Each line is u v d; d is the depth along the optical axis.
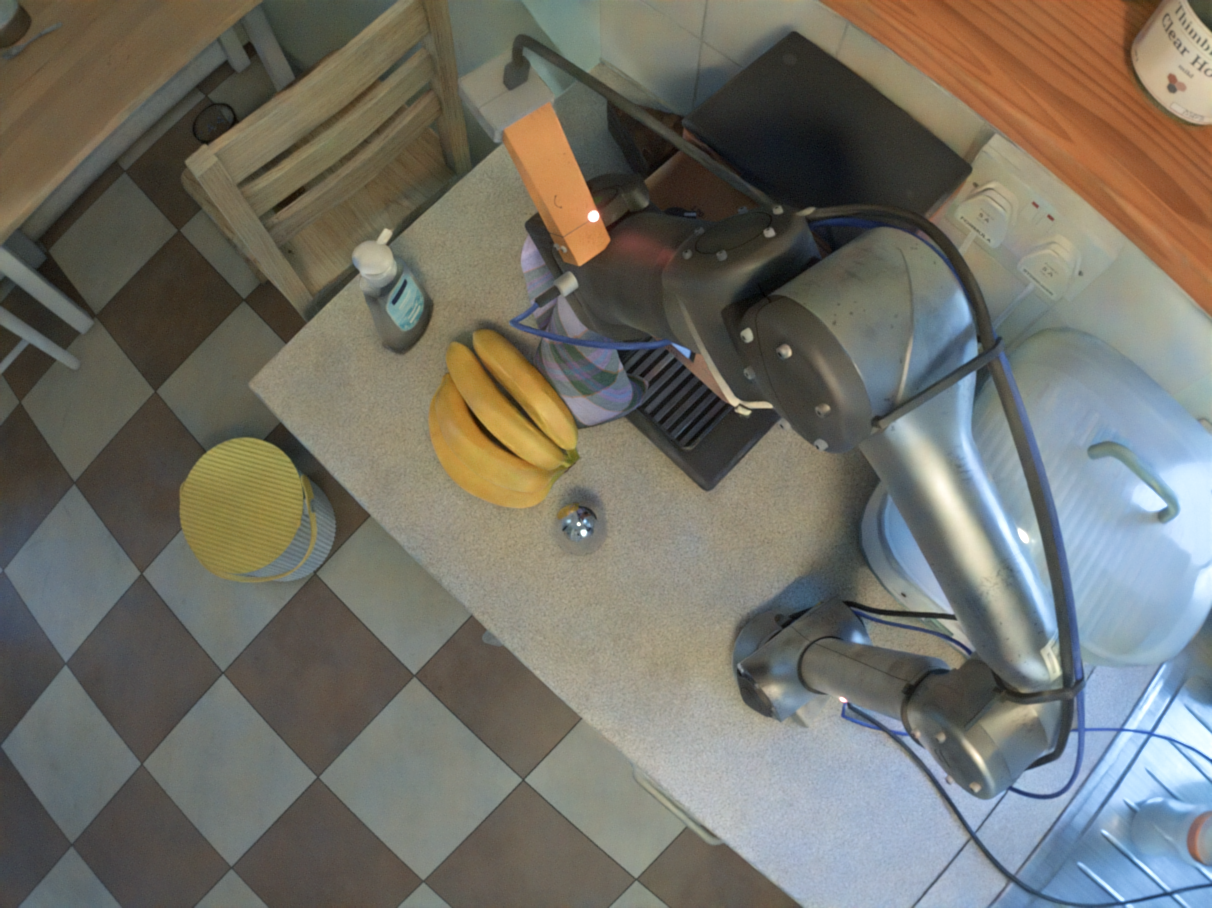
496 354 0.863
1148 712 0.832
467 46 1.307
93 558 1.780
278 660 1.727
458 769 1.672
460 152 1.453
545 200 0.437
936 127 0.729
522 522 0.897
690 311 0.379
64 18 1.308
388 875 1.610
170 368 1.902
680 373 0.909
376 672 1.724
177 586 1.766
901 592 0.833
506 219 0.990
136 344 1.920
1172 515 0.570
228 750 1.673
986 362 0.301
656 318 0.422
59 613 1.744
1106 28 0.414
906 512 0.332
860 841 0.808
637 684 0.853
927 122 0.733
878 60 0.715
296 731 1.688
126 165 2.062
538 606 0.874
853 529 0.894
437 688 1.716
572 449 0.874
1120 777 0.814
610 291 0.460
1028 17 0.413
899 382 0.301
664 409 0.883
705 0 0.818
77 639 1.729
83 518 1.805
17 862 1.579
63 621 1.739
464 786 1.663
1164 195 0.383
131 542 1.791
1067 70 0.403
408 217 1.494
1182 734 0.830
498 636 0.866
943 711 0.395
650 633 0.867
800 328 0.296
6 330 1.936
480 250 0.980
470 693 1.714
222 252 1.982
